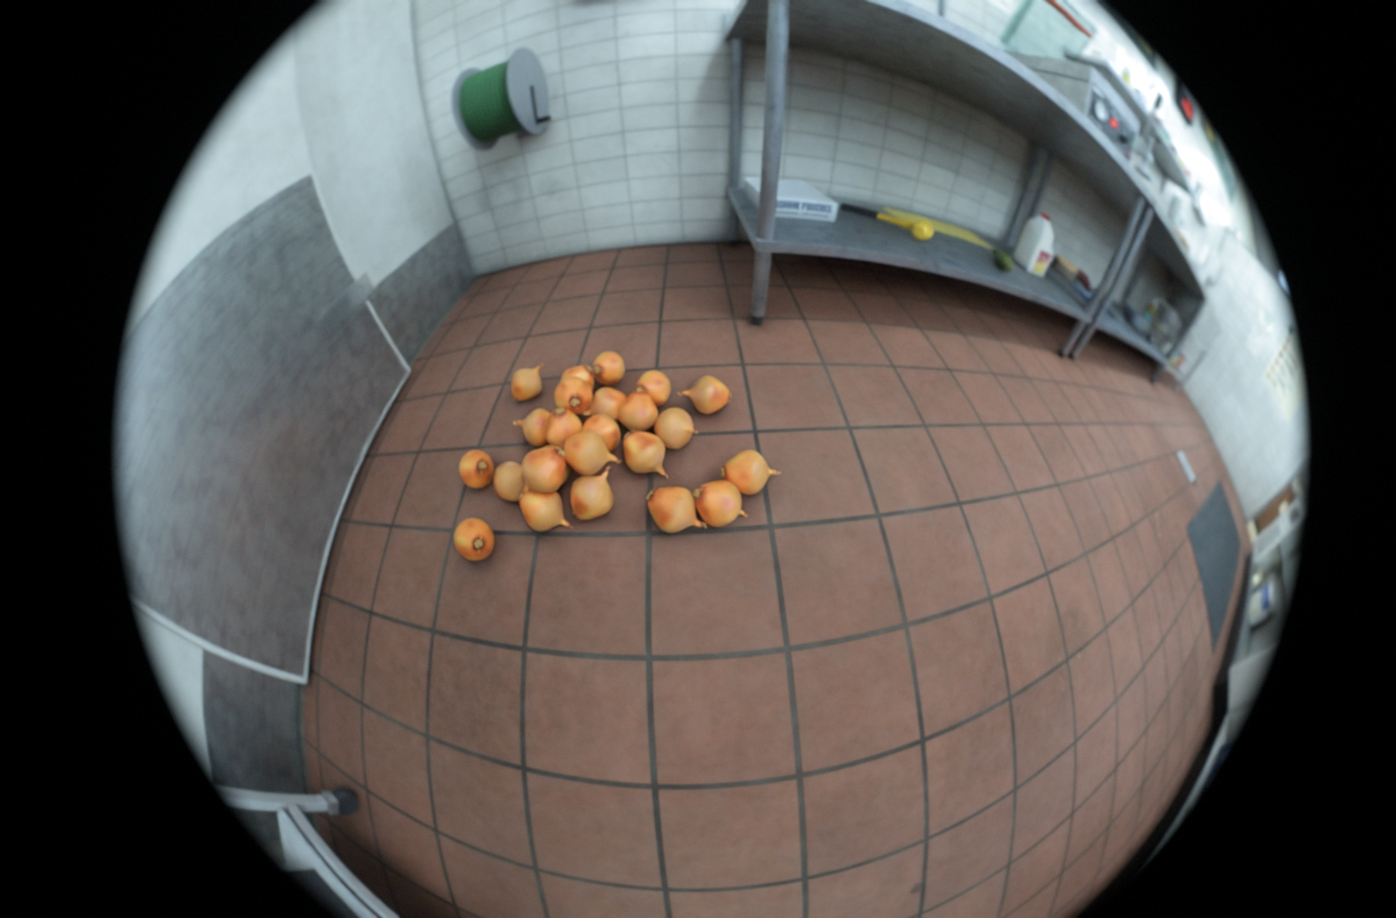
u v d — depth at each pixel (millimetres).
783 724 381
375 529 527
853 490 602
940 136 786
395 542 516
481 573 500
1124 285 1046
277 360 307
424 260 873
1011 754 277
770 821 288
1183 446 679
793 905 179
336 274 436
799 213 805
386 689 339
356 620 402
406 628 419
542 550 533
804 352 830
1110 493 562
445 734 322
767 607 486
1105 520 516
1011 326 1032
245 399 225
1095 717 245
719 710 396
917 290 1102
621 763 343
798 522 568
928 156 878
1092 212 769
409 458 642
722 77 704
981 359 864
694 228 1224
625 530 560
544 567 516
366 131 343
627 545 544
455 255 1059
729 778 334
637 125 843
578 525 563
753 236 710
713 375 776
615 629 464
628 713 390
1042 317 1158
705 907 185
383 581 463
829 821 278
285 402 346
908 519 564
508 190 956
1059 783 190
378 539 514
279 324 292
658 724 382
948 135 771
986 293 1195
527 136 791
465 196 918
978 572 493
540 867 205
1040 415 732
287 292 292
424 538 528
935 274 1233
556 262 1217
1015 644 401
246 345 207
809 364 803
